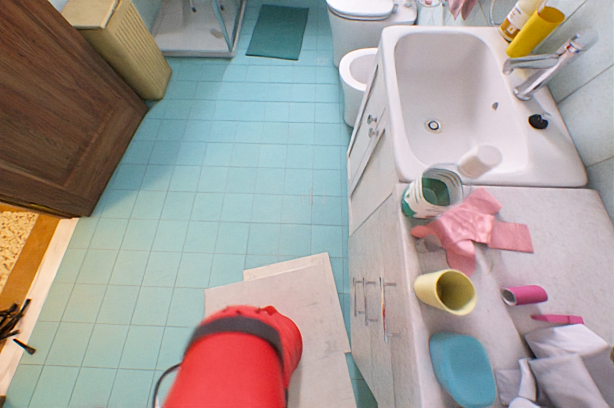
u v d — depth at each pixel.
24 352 1.115
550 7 0.565
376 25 1.397
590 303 0.412
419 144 0.700
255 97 1.695
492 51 0.653
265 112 1.644
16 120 0.982
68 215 1.311
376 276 0.673
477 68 0.703
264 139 1.559
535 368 0.343
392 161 0.586
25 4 0.950
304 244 1.298
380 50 0.726
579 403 0.293
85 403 1.041
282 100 1.683
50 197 1.146
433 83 0.782
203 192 1.419
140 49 1.446
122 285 1.224
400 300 0.492
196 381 0.172
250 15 2.042
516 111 0.575
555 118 0.563
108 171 1.430
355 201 1.102
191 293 1.208
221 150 1.529
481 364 0.333
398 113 0.571
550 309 0.409
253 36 1.928
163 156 1.515
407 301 0.426
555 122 0.558
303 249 1.288
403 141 0.541
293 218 1.354
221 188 1.428
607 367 0.361
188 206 1.386
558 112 0.569
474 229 0.458
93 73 1.257
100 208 1.384
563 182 0.500
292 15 2.031
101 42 1.255
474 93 0.712
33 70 1.010
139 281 1.231
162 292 1.210
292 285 0.569
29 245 1.305
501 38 0.669
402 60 0.750
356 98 1.279
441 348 0.348
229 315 0.220
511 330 0.398
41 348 1.121
